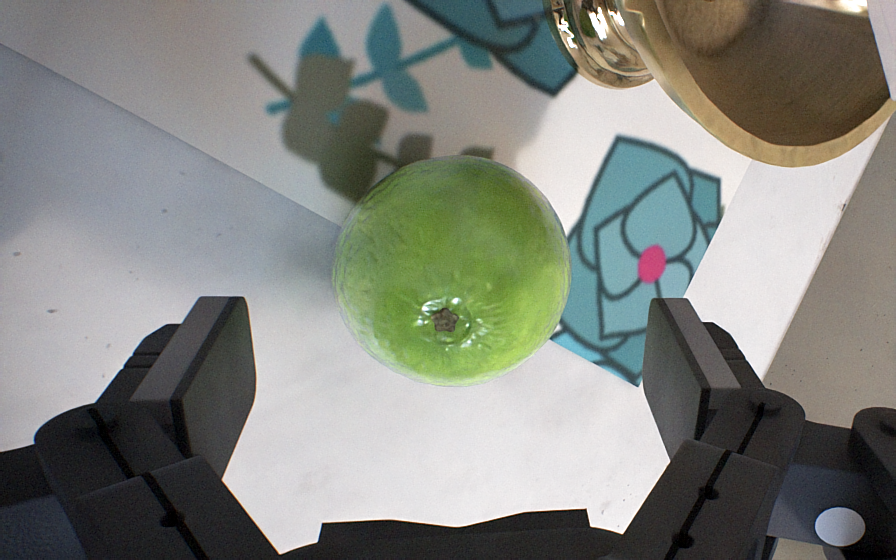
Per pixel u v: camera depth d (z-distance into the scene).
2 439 0.162
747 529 0.087
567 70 0.229
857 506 0.117
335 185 0.192
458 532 0.093
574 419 0.269
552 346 0.254
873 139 0.350
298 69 0.180
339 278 0.168
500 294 0.161
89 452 0.097
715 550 0.084
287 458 0.203
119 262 0.167
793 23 0.227
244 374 0.142
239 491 0.197
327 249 0.196
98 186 0.161
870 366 0.400
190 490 0.085
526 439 0.257
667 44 0.161
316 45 0.181
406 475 0.229
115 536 0.078
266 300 0.189
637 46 0.169
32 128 0.152
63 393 0.166
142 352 0.128
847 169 0.342
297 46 0.178
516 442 0.254
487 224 0.162
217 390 0.126
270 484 0.202
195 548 0.077
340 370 0.207
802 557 0.384
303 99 0.182
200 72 0.167
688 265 0.286
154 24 0.159
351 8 0.184
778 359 0.434
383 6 0.189
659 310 0.152
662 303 0.153
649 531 0.085
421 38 0.197
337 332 0.204
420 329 0.159
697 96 0.171
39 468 0.101
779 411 0.118
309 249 0.193
